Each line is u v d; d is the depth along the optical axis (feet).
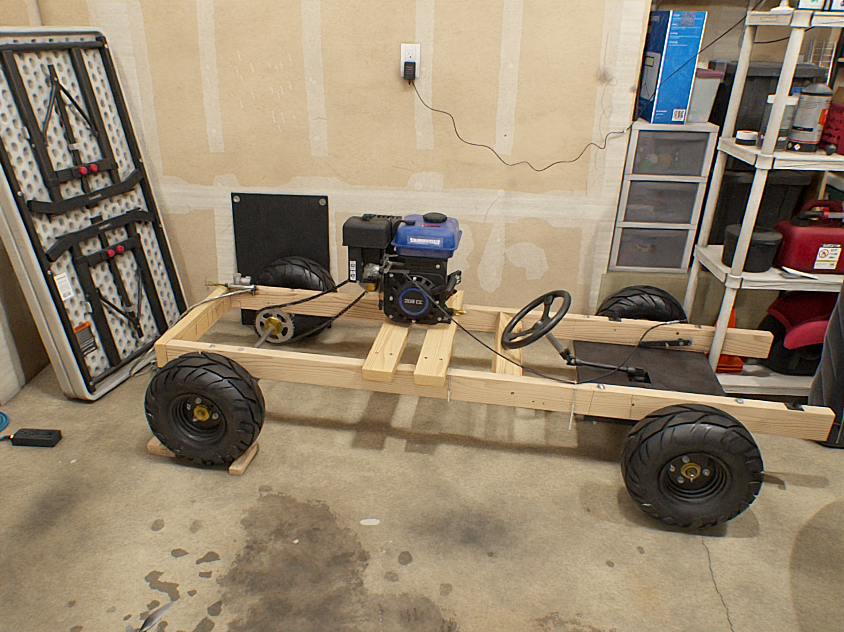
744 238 6.640
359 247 6.479
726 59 8.897
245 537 5.476
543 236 8.550
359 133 8.069
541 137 8.004
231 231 8.689
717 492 5.473
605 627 4.751
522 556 5.359
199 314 7.319
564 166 8.146
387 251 7.305
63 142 7.000
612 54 7.567
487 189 8.309
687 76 7.792
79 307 7.170
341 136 8.093
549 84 7.736
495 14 7.434
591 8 7.369
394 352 6.326
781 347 7.420
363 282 6.690
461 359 8.423
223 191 8.456
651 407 5.992
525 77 7.713
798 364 7.430
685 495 5.584
